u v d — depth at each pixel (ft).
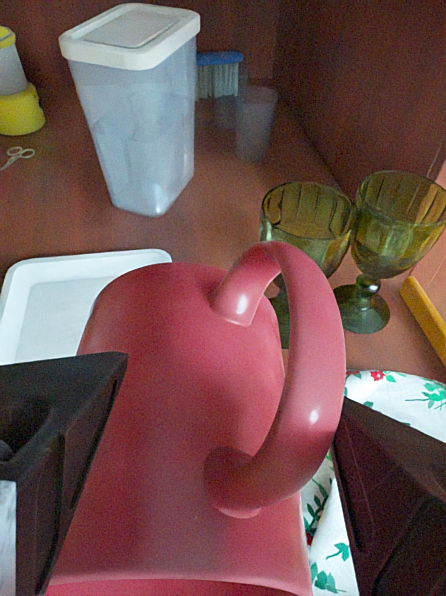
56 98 2.817
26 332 1.506
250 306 0.440
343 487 0.293
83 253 1.808
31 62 2.801
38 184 2.141
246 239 1.907
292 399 0.258
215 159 2.362
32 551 0.169
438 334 1.486
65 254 1.800
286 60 2.813
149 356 0.382
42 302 1.603
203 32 2.869
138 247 1.846
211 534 0.283
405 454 0.245
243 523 0.299
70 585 0.418
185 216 2.005
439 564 0.186
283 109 2.822
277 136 2.567
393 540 0.220
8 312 1.495
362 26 1.826
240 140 2.518
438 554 0.188
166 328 0.406
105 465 0.313
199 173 2.260
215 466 0.306
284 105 2.864
